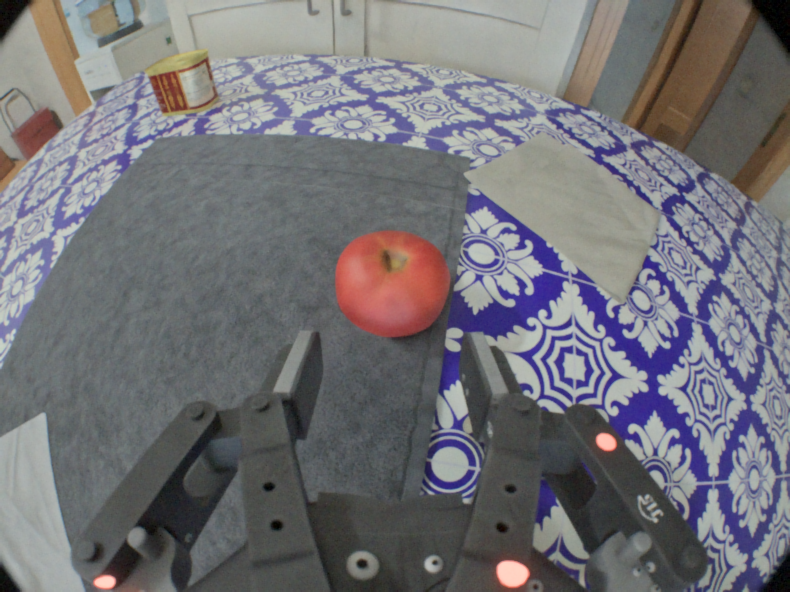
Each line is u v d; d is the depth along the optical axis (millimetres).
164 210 256
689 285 252
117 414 162
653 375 201
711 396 190
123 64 703
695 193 354
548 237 262
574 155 334
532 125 375
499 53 475
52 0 656
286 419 85
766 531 115
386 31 493
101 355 181
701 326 227
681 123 1718
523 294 232
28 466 125
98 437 151
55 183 298
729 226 326
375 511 57
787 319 243
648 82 1634
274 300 214
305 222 251
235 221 250
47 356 173
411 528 54
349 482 159
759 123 675
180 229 244
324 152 302
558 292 235
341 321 208
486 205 279
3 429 133
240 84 414
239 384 182
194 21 500
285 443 71
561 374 200
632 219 284
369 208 262
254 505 51
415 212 262
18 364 164
